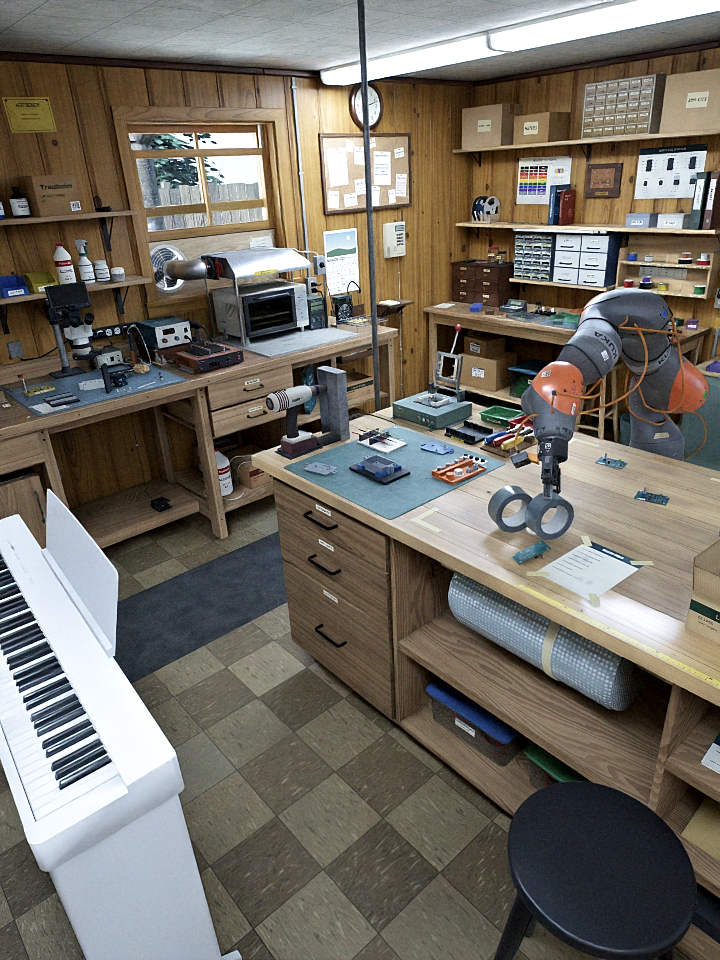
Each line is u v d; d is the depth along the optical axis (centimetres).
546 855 115.3
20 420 264.9
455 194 482.7
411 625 200.2
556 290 465.0
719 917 148.9
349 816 194.8
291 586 235.7
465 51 300.4
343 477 200.3
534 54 358.9
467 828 189.5
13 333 313.7
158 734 129.2
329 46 305.7
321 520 204.8
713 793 128.1
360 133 409.4
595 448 211.7
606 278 418.9
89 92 305.3
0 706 141.2
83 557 163.5
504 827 189.2
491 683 180.0
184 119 335.8
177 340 341.9
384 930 165.1
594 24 254.8
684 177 378.7
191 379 307.9
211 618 285.3
